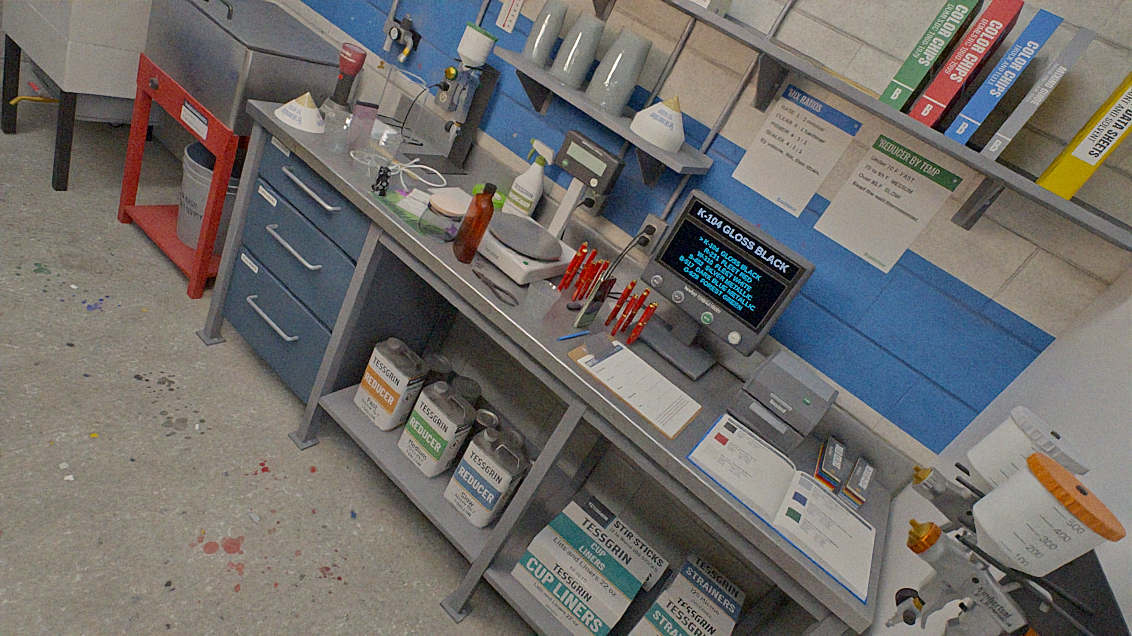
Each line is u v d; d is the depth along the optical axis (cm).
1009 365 149.1
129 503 163.5
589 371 143.4
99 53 233.5
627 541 194.9
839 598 118.1
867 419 167.7
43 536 147.9
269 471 190.7
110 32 232.1
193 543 162.6
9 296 199.7
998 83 122.1
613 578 167.5
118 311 215.4
